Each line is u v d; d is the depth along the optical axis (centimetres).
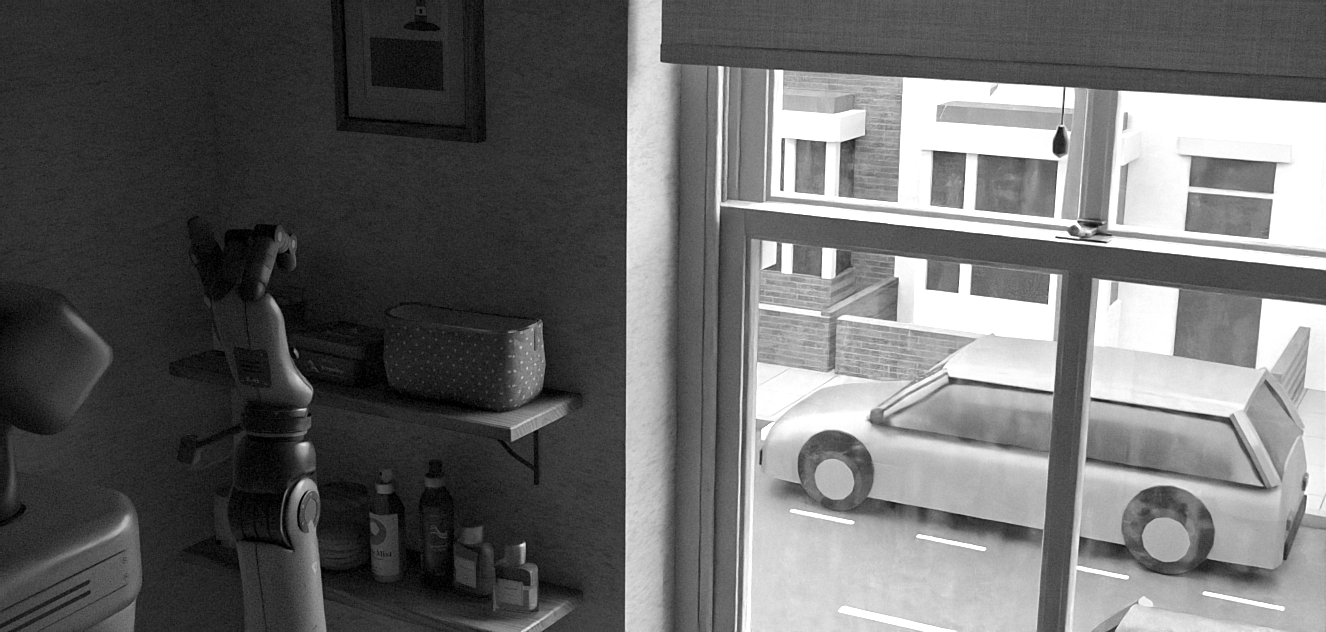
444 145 196.9
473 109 190.9
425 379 188.8
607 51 183.0
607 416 193.7
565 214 190.4
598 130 185.8
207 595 224.5
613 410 193.1
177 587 219.0
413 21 193.5
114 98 198.5
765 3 176.6
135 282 205.3
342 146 204.6
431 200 199.6
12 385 112.6
